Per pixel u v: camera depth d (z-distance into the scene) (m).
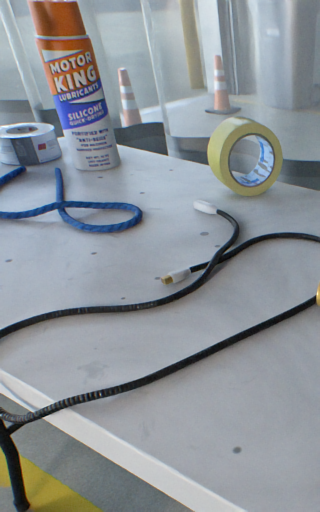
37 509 1.110
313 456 0.345
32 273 0.544
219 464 0.337
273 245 0.614
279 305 0.503
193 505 0.348
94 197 0.732
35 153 0.841
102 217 0.673
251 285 0.534
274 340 0.454
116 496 1.142
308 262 0.580
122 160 0.879
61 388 0.395
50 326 0.464
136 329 0.463
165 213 0.689
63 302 0.498
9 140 0.815
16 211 0.683
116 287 0.524
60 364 0.419
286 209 0.711
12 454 0.980
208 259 0.580
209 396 0.392
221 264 0.571
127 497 1.141
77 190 0.754
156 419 0.370
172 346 0.443
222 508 0.322
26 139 0.822
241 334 0.449
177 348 0.441
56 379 0.404
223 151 0.684
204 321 0.476
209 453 0.345
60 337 0.450
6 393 0.439
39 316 0.465
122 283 0.531
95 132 0.794
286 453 0.347
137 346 0.442
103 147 0.814
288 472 0.333
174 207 0.707
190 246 0.607
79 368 0.416
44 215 0.674
